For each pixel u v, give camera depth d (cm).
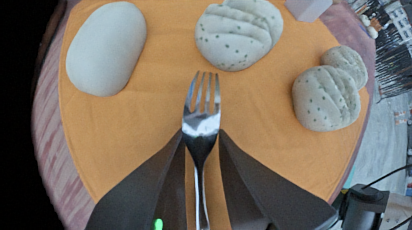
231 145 6.6
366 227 7.9
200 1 12.2
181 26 10.7
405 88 117.2
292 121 12.5
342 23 28.3
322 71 9.6
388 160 179.1
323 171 12.6
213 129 7.8
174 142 5.8
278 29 9.8
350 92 10.3
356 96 10.0
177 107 9.2
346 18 33.3
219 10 7.4
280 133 11.7
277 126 11.8
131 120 7.6
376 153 149.3
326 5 14.2
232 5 8.7
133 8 5.3
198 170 7.6
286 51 14.5
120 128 7.1
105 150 6.0
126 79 7.3
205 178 8.7
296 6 15.9
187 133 7.2
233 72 11.5
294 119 12.6
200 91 8.5
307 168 12.0
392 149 203.1
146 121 8.1
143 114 8.1
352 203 11.7
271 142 11.2
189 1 11.7
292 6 16.5
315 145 12.9
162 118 8.6
